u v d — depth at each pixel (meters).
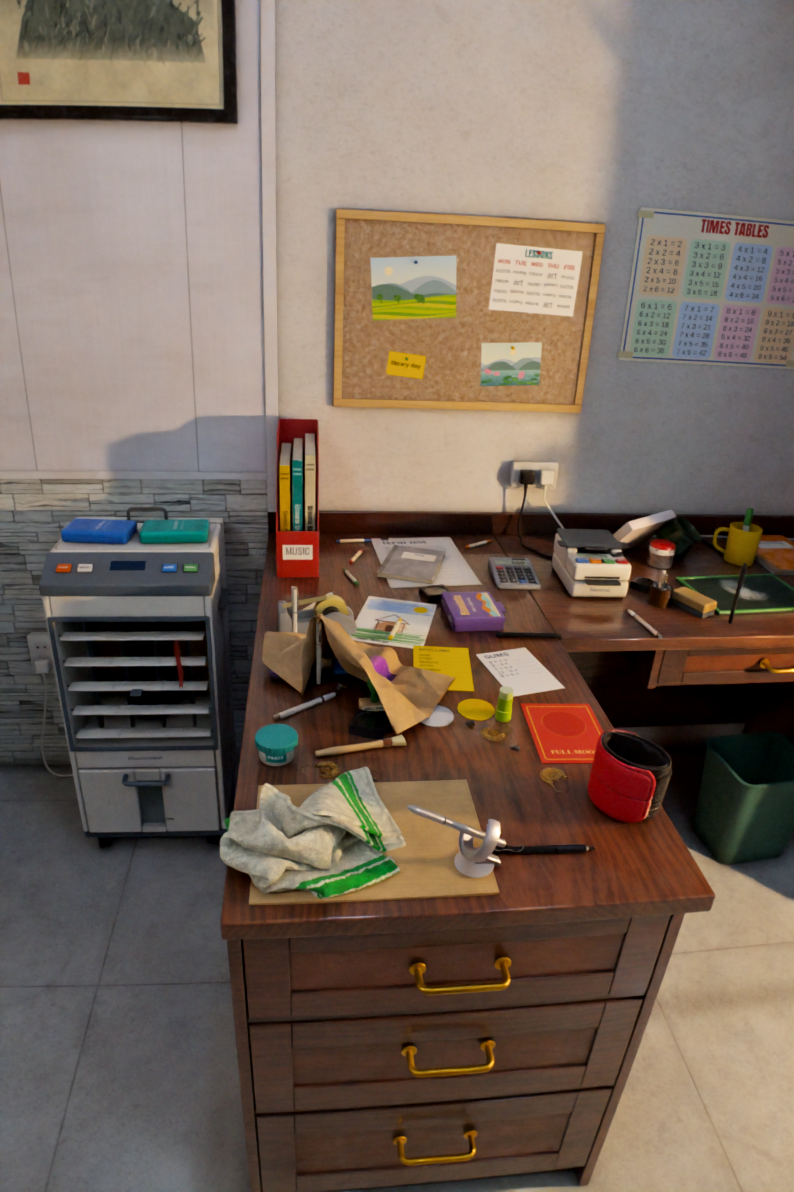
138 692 1.669
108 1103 1.310
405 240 1.682
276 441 1.845
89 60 1.472
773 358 1.879
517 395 1.856
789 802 1.833
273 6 1.462
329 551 1.847
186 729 1.769
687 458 1.978
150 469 1.852
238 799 1.017
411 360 1.796
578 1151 1.153
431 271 1.715
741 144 1.660
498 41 1.536
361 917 0.844
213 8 1.454
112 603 1.588
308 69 1.530
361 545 1.891
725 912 1.772
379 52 1.527
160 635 1.646
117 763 1.760
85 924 1.678
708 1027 1.490
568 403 1.875
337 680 1.307
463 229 1.682
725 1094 1.357
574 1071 1.049
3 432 1.780
